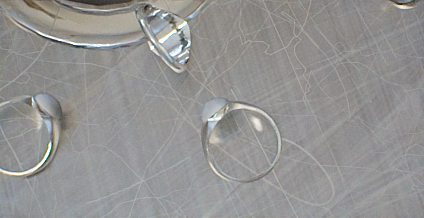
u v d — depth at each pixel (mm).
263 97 380
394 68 382
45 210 370
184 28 378
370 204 370
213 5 389
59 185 372
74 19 386
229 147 375
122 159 374
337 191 371
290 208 370
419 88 380
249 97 380
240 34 386
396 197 370
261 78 382
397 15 388
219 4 389
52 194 371
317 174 373
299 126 377
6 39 386
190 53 384
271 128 377
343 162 374
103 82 381
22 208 370
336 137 376
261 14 388
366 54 384
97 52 384
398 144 375
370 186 371
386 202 370
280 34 386
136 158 374
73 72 382
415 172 373
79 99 380
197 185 372
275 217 369
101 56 384
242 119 378
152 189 371
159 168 373
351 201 370
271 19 387
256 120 378
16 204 370
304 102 379
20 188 372
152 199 370
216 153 375
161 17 377
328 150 375
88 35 384
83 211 369
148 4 370
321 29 386
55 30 385
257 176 370
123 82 381
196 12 387
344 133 376
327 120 378
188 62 371
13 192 371
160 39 380
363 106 379
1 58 384
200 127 377
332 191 371
